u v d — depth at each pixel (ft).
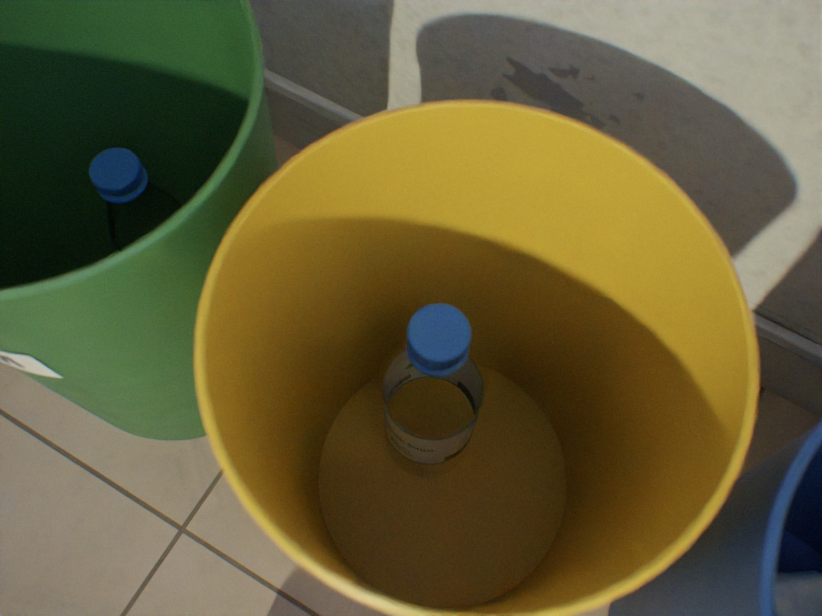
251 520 1.869
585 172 1.215
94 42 1.566
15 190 1.732
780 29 1.187
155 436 1.891
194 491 1.894
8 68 1.538
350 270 1.469
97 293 1.098
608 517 1.427
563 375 1.755
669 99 1.421
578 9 1.361
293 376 1.518
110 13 1.503
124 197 1.628
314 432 1.799
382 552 1.833
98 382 1.425
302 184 1.157
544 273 1.513
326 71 1.939
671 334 1.250
